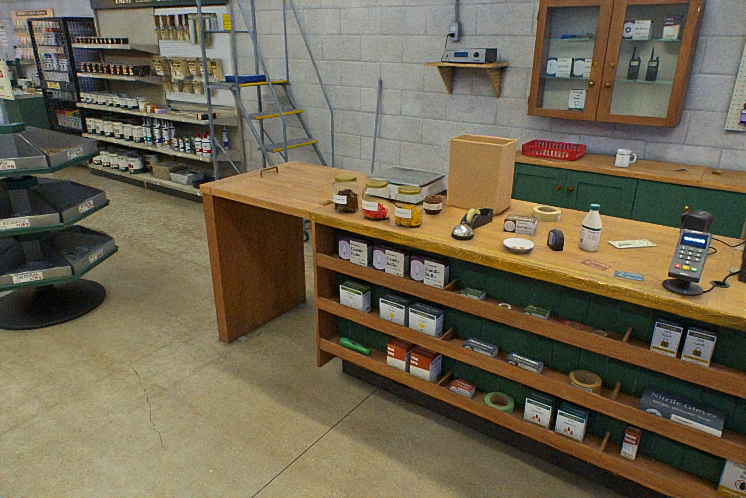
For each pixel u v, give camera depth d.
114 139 6.176
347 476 2.132
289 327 3.212
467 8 3.765
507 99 3.792
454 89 4.004
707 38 3.022
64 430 2.376
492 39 3.727
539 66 3.366
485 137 2.361
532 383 1.938
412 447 2.282
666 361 1.635
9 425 2.405
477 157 2.246
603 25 3.090
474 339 2.149
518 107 3.763
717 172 3.024
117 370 2.799
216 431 2.371
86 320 3.286
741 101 2.993
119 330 3.176
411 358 2.286
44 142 3.165
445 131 4.153
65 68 6.597
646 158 3.384
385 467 2.176
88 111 6.599
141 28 5.946
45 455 2.235
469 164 2.278
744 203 2.822
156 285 3.744
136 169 6.178
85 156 3.157
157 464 2.189
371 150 4.621
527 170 3.459
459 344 2.185
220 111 5.591
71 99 6.742
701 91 3.109
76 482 2.101
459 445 2.293
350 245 2.374
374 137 4.458
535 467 2.178
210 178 5.844
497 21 3.670
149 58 6.024
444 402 2.399
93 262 3.299
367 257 2.344
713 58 3.031
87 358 2.902
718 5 2.947
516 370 1.962
